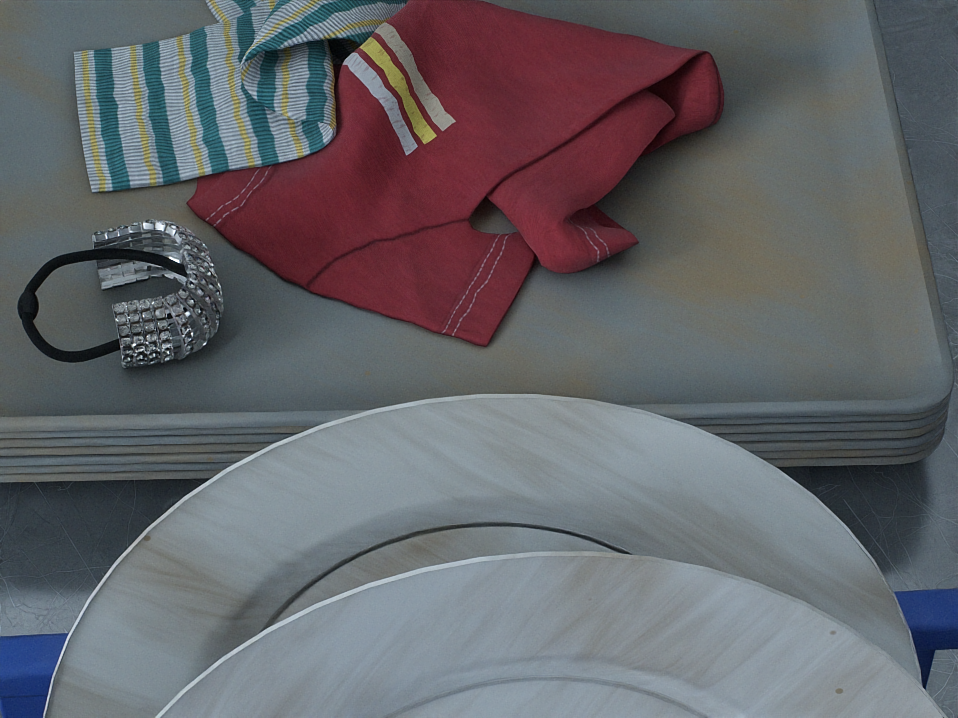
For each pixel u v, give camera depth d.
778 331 0.946
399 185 0.991
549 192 0.967
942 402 0.902
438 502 0.652
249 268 0.966
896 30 1.115
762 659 0.620
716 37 1.063
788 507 0.654
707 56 1.010
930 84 1.091
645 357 0.936
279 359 0.934
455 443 0.638
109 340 0.939
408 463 0.641
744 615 0.610
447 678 0.623
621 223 0.985
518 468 0.646
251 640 0.601
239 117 1.010
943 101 1.083
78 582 0.900
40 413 0.912
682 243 0.977
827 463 0.915
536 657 0.619
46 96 1.034
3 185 0.997
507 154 0.989
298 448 0.634
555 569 0.598
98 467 0.903
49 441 0.892
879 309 0.950
